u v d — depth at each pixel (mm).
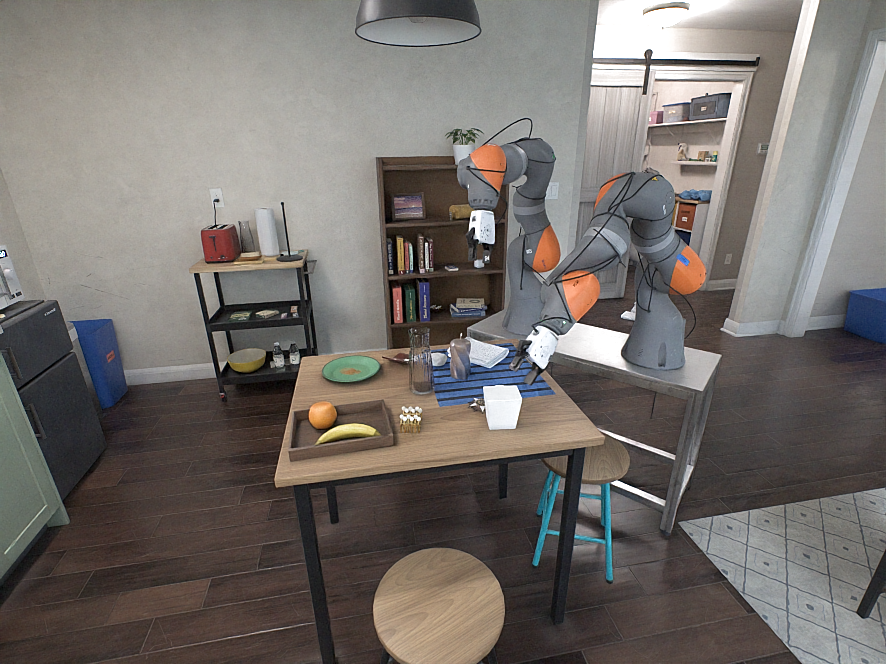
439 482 2170
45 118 2513
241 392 3010
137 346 3052
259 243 2956
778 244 3548
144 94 2555
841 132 3220
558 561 1430
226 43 2539
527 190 1850
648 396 2892
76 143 2580
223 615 1560
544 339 1336
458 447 1176
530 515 1967
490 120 2941
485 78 2846
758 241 3515
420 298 3006
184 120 2635
